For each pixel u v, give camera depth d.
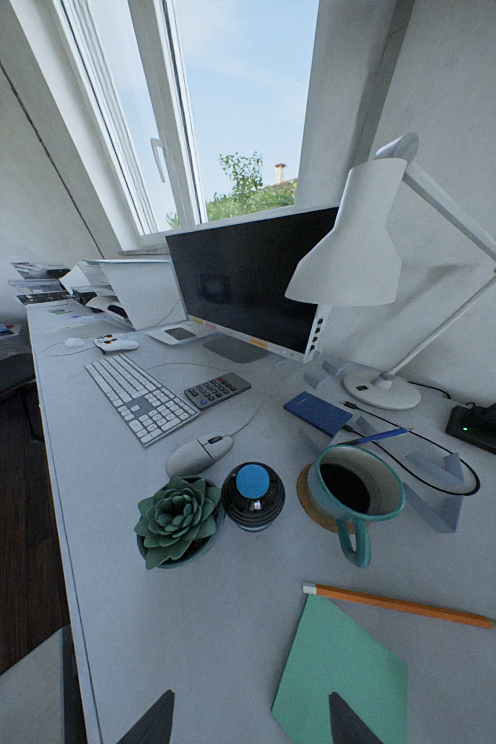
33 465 0.925
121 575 0.184
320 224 0.262
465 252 0.307
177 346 0.663
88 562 0.192
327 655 0.144
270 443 0.314
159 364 0.551
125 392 0.423
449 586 0.177
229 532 0.213
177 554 0.150
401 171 0.140
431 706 0.130
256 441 0.318
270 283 0.376
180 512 0.174
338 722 0.050
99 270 0.841
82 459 0.291
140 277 0.712
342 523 0.199
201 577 0.183
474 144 0.252
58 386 0.458
